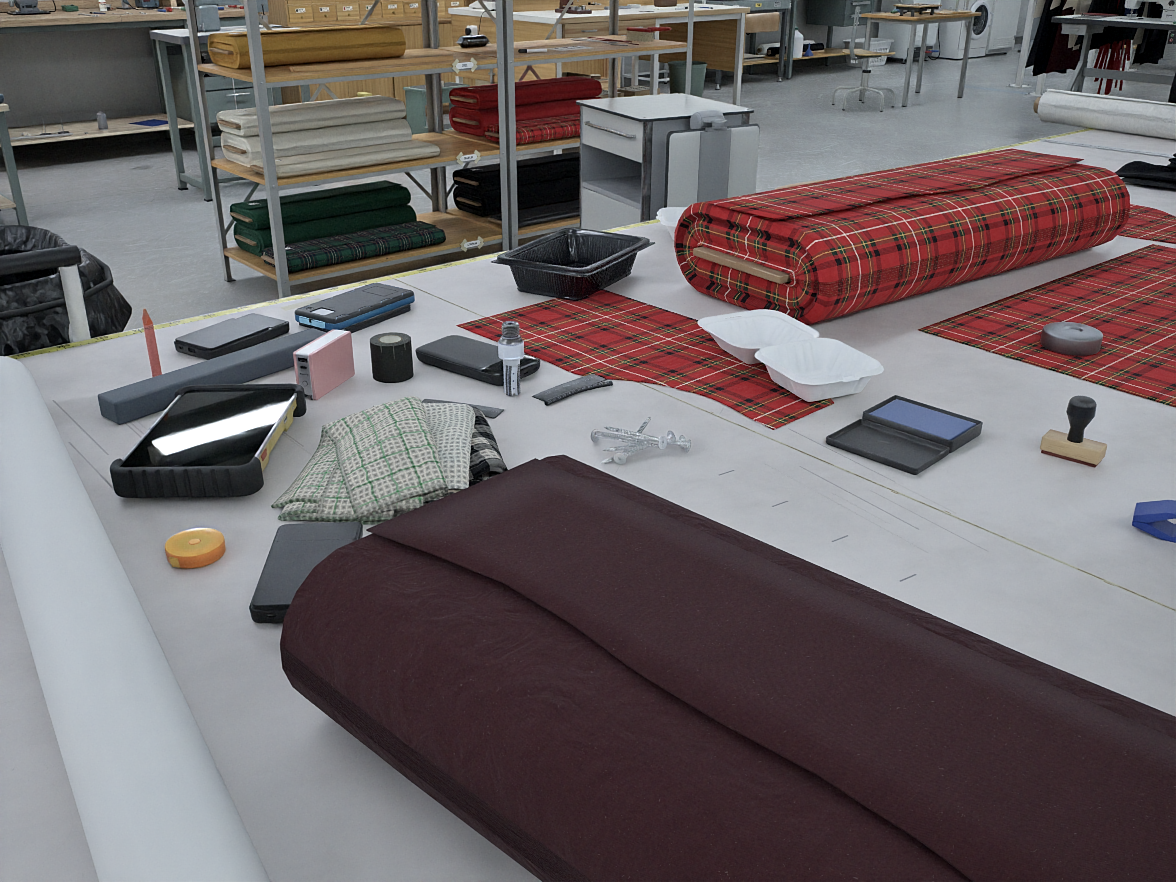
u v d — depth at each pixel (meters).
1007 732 0.563
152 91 7.860
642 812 0.534
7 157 5.383
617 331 1.504
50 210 5.952
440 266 1.793
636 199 3.566
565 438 1.191
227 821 0.589
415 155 4.579
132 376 1.349
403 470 1.031
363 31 4.551
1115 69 9.379
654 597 0.674
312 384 1.272
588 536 0.742
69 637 0.728
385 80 8.562
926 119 8.975
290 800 0.695
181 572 0.940
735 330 1.459
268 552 0.971
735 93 8.102
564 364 1.389
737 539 0.749
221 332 1.439
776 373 1.307
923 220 1.563
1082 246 1.824
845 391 1.285
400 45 4.646
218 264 5.015
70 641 0.724
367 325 1.518
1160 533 0.997
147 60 7.769
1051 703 0.584
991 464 1.138
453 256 5.157
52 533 0.846
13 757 0.730
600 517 0.766
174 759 0.619
